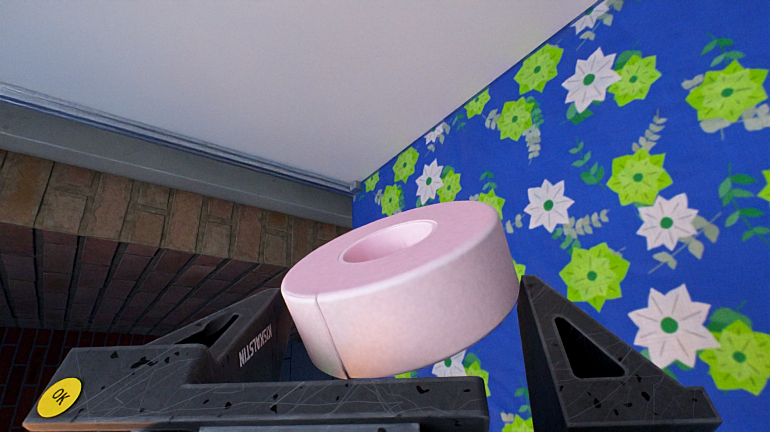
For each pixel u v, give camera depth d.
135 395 0.080
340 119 0.675
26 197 0.809
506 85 0.588
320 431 0.073
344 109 0.653
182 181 0.962
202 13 0.484
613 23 0.472
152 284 1.175
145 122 0.657
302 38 0.524
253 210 1.091
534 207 0.506
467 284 0.102
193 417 0.075
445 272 0.099
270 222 1.106
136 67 0.553
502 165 0.562
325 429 0.073
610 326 0.405
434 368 0.584
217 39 0.519
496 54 0.564
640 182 0.411
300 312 0.110
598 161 0.452
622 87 0.447
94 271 1.048
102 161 0.872
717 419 0.087
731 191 0.349
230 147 0.730
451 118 0.671
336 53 0.549
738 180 0.346
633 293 0.394
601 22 0.485
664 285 0.375
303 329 0.113
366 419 0.072
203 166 0.984
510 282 0.114
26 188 0.815
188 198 1.000
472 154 0.614
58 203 0.839
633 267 0.399
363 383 0.076
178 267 1.051
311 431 0.073
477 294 0.104
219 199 1.046
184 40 0.518
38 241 0.872
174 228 0.955
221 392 0.078
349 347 0.104
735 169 0.349
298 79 0.589
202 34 0.511
